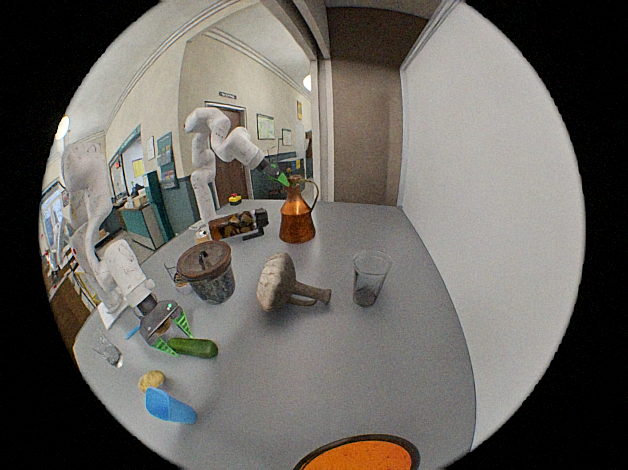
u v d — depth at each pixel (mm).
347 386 229
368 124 971
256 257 621
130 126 1370
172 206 1802
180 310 284
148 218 1897
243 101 2209
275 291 331
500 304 169
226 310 398
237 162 2588
